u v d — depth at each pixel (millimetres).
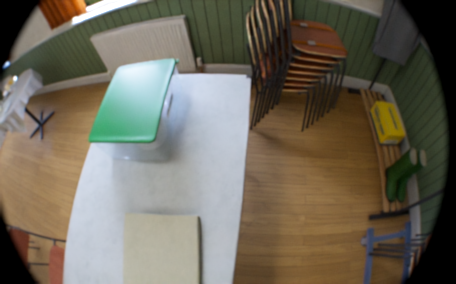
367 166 1426
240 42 1654
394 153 1433
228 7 1353
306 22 1149
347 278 1047
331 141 1573
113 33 1510
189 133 861
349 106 1718
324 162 1498
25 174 1749
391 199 1116
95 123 722
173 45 1652
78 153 1783
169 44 1644
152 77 799
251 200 1433
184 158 810
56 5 1124
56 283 785
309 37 1061
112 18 1448
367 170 1410
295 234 1280
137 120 700
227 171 768
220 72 1993
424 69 972
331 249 1183
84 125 1949
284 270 1169
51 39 1551
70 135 1915
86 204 750
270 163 1548
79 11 1247
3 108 1371
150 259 606
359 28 1217
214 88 964
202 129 864
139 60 1824
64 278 578
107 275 602
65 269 601
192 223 658
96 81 2241
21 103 1410
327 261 1146
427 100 997
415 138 1205
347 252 1145
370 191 1325
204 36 1637
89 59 1911
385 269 989
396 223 1146
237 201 712
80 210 738
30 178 1711
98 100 2099
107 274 604
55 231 1397
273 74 1158
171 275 576
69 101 2204
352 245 1162
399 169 1056
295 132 1647
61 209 1505
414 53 1069
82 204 751
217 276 593
